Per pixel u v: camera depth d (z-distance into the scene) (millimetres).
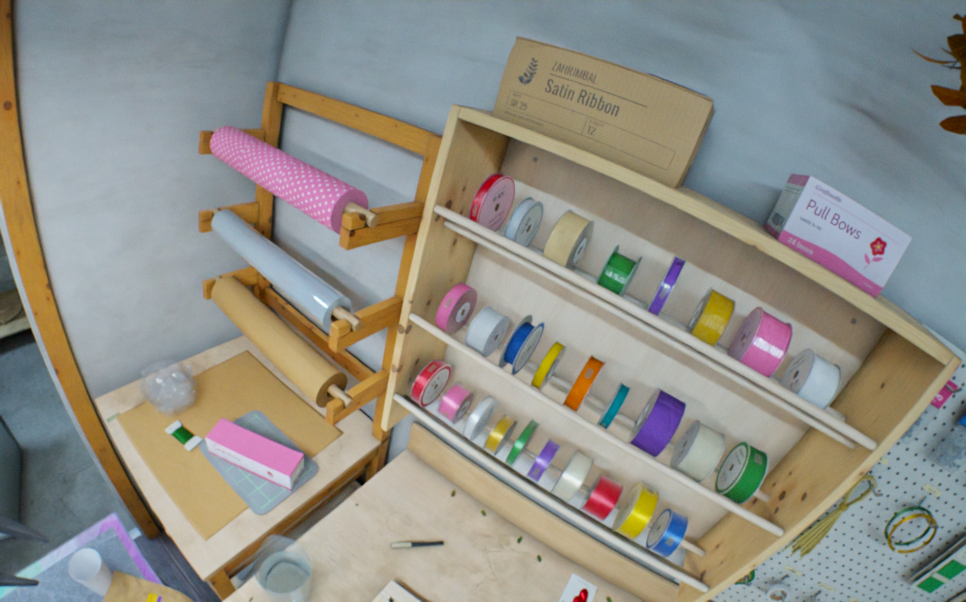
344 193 658
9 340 1469
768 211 556
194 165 893
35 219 558
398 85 800
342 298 793
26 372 1403
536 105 501
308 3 847
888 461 516
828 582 624
